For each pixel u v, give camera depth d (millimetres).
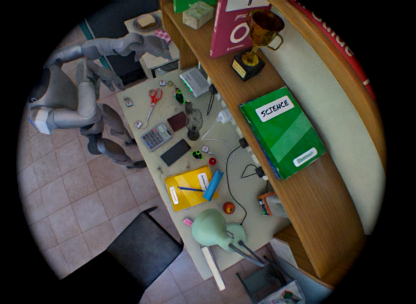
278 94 466
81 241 1383
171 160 826
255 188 840
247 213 812
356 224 426
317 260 398
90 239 1395
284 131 444
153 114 876
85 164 1526
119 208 1475
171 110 889
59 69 540
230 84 480
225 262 758
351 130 367
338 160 442
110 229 1431
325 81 374
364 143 345
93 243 1391
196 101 911
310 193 433
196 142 864
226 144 875
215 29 395
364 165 366
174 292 1365
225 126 895
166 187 806
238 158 865
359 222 428
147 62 940
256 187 842
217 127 890
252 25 335
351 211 433
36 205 1398
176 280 1389
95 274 785
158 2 1178
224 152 865
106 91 1693
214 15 538
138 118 865
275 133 440
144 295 1337
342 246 410
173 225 1484
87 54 549
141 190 1523
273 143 434
